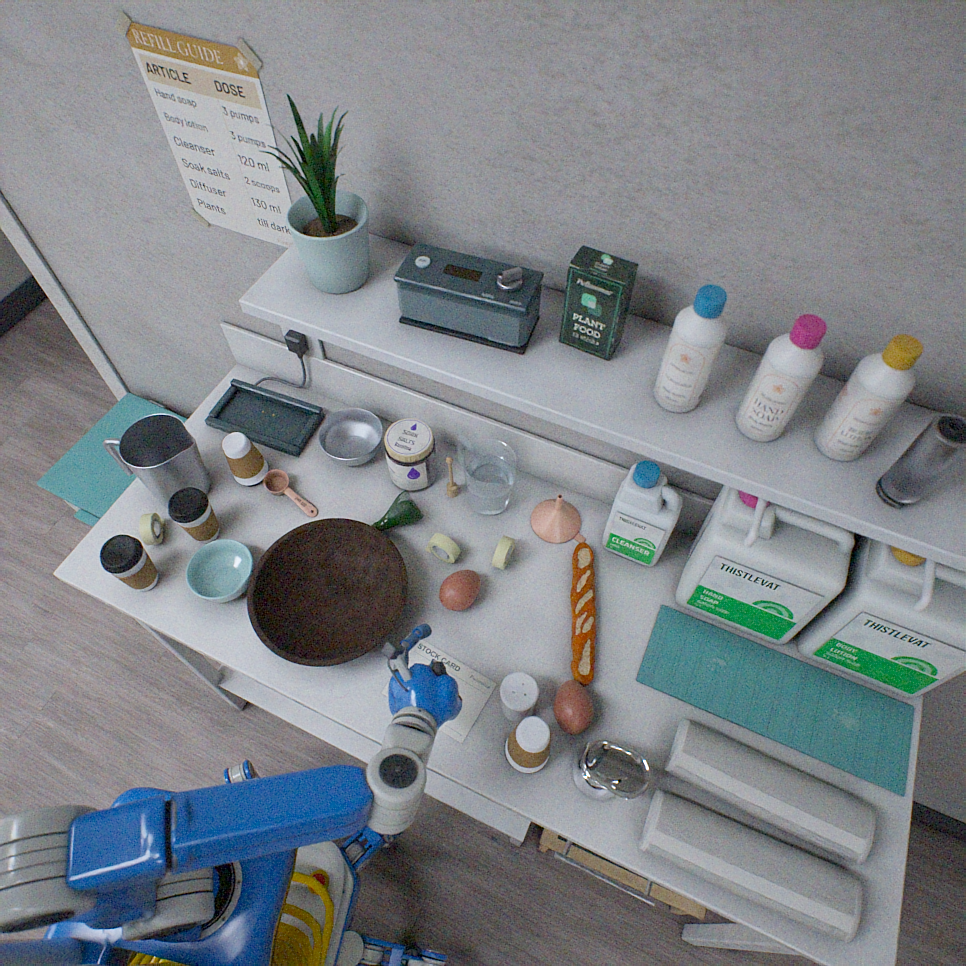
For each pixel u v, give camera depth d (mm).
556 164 765
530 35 668
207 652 1075
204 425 1326
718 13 585
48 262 1457
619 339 836
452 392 1189
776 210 697
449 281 804
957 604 872
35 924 617
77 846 630
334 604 1108
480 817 1552
